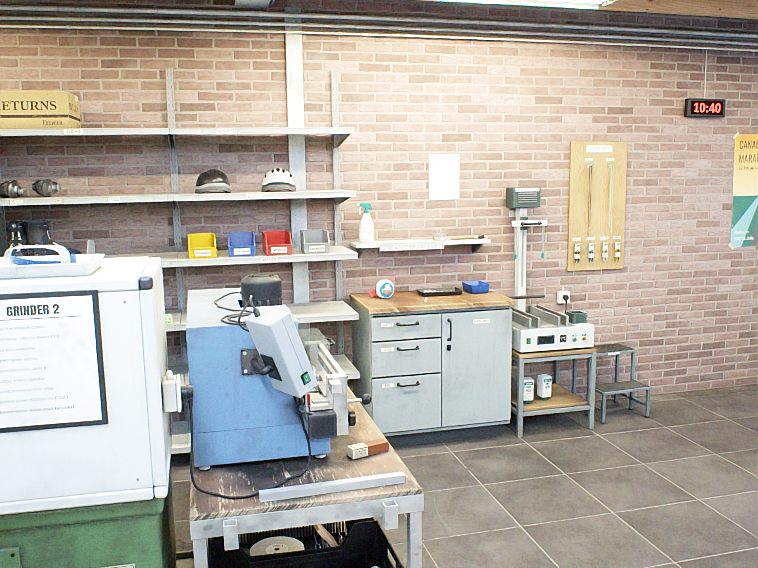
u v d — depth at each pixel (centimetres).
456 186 489.9
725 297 556.7
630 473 410.1
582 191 511.3
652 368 549.9
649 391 499.5
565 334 468.1
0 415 175.0
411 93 473.9
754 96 536.9
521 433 469.4
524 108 494.0
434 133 481.6
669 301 544.8
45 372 176.1
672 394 553.1
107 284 177.0
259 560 255.4
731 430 474.1
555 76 496.3
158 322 199.8
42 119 382.7
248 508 198.4
